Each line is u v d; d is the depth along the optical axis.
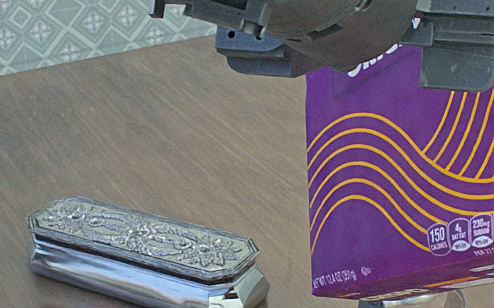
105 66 1.264
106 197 0.978
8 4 1.230
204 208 0.952
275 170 1.011
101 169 1.028
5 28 1.238
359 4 0.395
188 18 1.326
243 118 1.118
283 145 1.058
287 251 0.883
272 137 1.075
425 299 0.727
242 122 1.109
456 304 0.762
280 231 0.912
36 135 1.102
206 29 1.341
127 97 1.179
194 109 1.143
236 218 0.934
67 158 1.052
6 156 1.062
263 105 1.145
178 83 1.208
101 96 1.185
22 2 1.235
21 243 0.911
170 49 1.304
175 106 1.152
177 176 1.009
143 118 1.128
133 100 1.171
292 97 1.161
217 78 1.217
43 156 1.058
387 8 0.416
